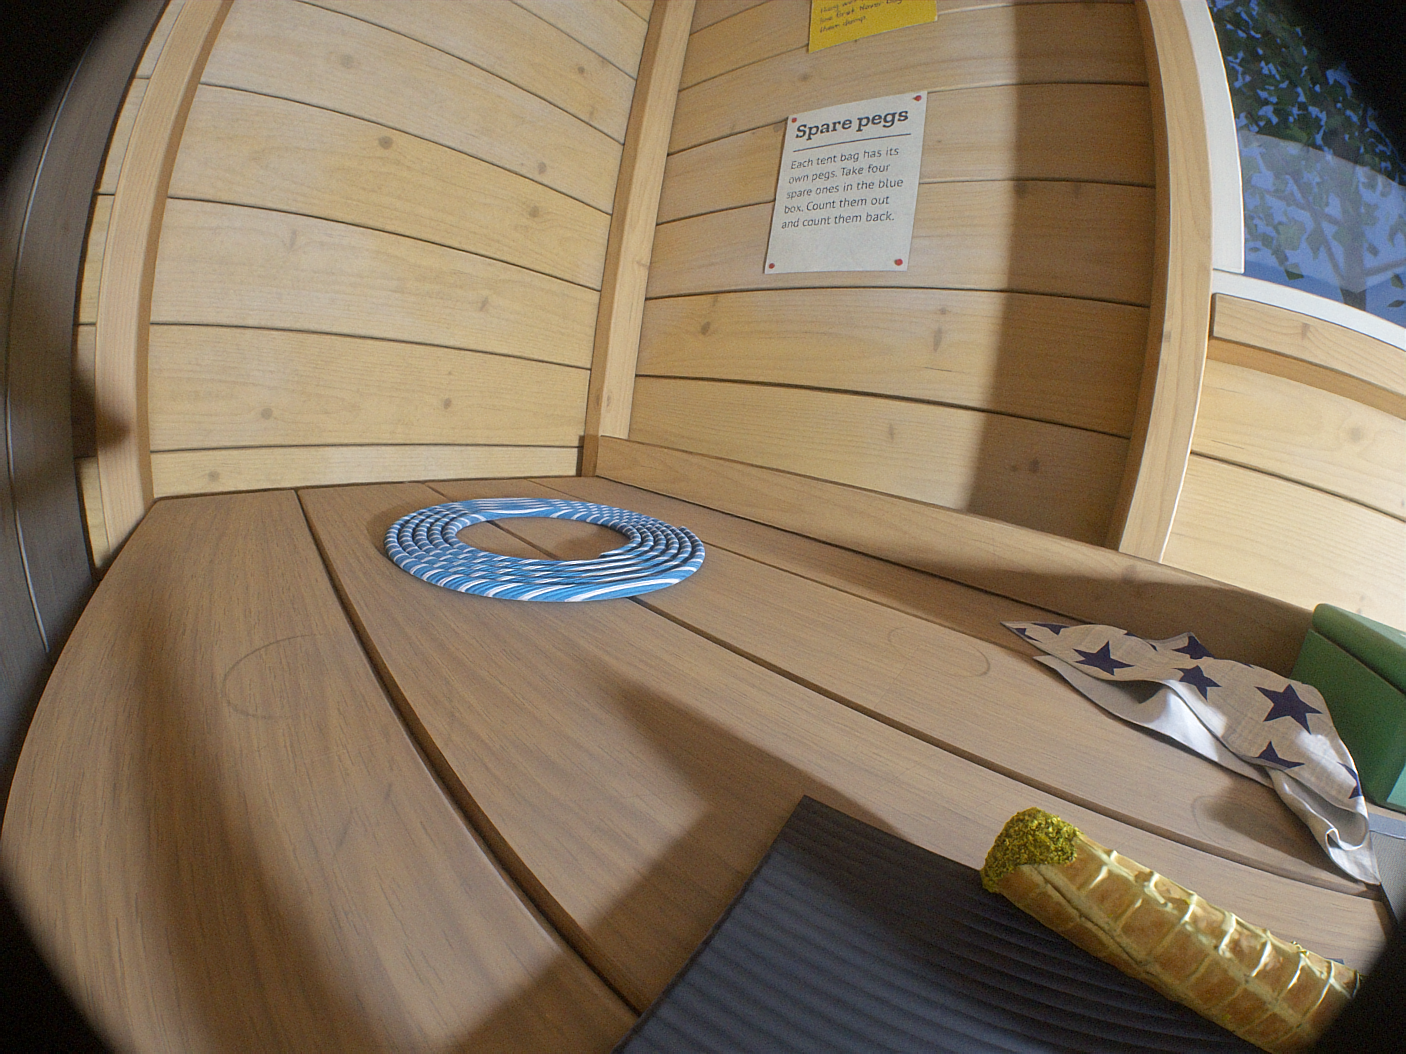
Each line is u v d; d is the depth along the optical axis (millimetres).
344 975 58
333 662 159
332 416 471
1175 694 185
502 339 624
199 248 293
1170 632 293
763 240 602
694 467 603
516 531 381
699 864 109
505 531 383
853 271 529
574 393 754
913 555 437
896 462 531
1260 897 74
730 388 670
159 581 171
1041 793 141
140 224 207
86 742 71
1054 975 70
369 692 148
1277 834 97
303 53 281
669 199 702
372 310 471
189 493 355
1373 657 121
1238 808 117
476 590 244
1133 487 325
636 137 642
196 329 320
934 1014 66
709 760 151
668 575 304
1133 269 336
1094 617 335
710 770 146
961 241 443
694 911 95
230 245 319
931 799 139
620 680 192
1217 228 255
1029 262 402
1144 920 62
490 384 631
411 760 123
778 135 560
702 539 444
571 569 289
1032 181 380
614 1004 70
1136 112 287
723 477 575
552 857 103
